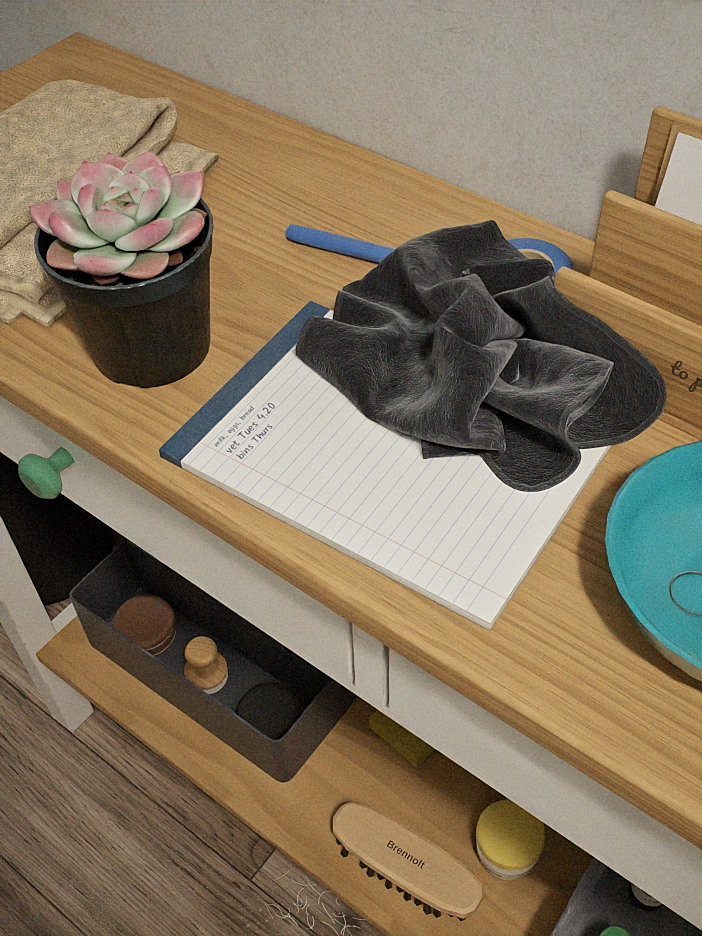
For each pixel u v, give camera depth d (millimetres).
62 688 1268
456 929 979
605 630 498
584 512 544
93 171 573
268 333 641
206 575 669
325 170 753
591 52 609
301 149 772
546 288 575
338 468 560
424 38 678
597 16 592
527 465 555
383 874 982
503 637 497
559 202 694
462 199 725
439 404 546
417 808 1056
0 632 1439
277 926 1176
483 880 1007
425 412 552
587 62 614
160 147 732
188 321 586
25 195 685
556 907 989
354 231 705
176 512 632
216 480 558
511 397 542
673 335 539
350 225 710
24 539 1345
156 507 648
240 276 678
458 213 715
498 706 484
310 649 637
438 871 973
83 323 578
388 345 601
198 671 1117
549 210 704
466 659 490
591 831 551
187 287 566
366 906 995
